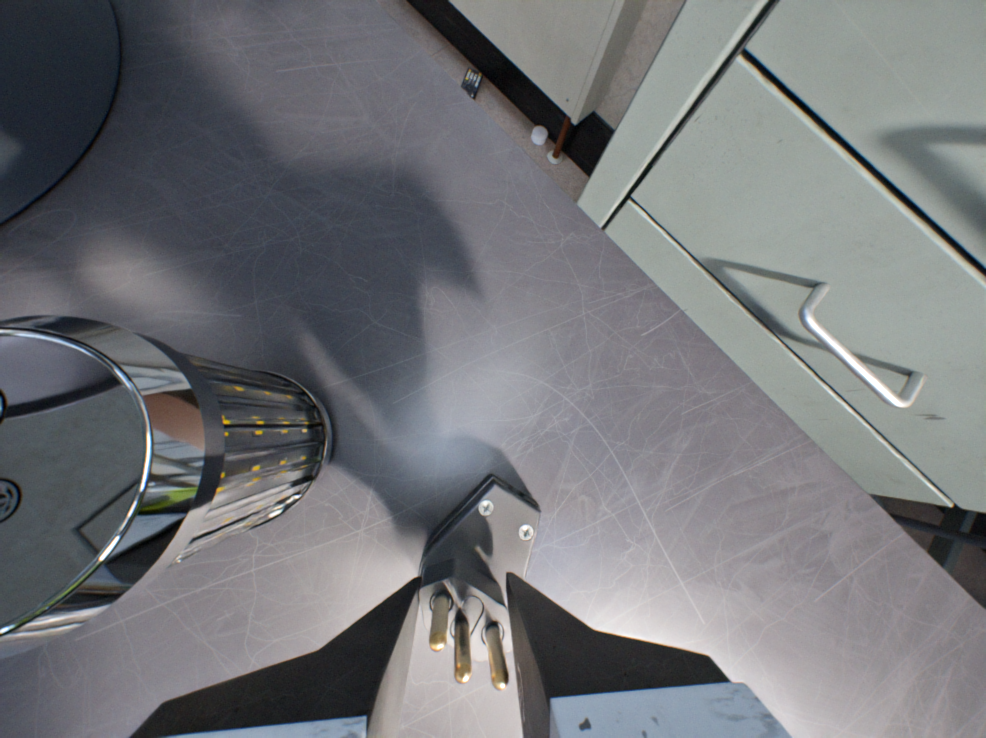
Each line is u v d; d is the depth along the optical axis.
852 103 0.165
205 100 0.156
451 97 0.177
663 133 0.229
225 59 0.161
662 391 0.162
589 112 0.856
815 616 0.152
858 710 0.147
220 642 0.117
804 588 0.154
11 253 0.131
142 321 0.133
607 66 0.742
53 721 0.107
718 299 0.303
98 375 0.059
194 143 0.151
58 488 0.055
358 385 0.141
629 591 0.142
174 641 0.115
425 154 0.168
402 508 0.134
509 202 0.170
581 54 0.721
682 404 0.163
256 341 0.138
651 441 0.156
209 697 0.055
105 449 0.057
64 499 0.055
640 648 0.068
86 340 0.060
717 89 0.198
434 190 0.165
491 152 0.174
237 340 0.137
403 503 0.135
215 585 0.120
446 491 0.138
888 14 0.141
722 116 0.205
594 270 0.170
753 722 0.051
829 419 0.311
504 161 0.175
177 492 0.061
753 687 0.142
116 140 0.146
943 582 0.165
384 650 0.068
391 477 0.136
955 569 0.976
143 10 0.160
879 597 0.159
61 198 0.138
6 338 0.059
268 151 0.156
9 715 0.106
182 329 0.135
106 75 0.144
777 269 0.247
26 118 0.122
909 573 0.163
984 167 0.151
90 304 0.132
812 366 0.284
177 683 0.113
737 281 0.277
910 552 0.166
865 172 0.180
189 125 0.152
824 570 0.157
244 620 0.119
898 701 0.150
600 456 0.151
